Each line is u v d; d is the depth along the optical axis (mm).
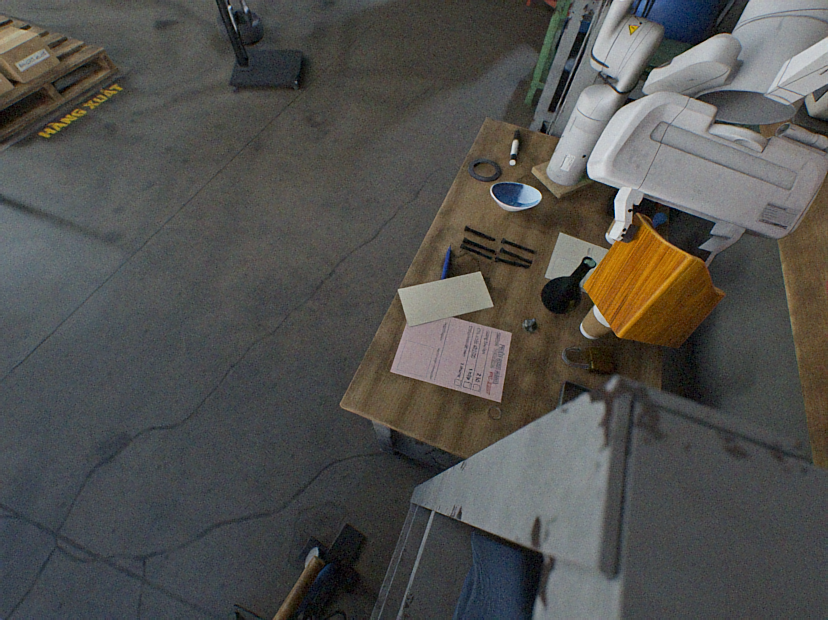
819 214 467
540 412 616
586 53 849
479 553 407
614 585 76
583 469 97
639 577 75
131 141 2025
